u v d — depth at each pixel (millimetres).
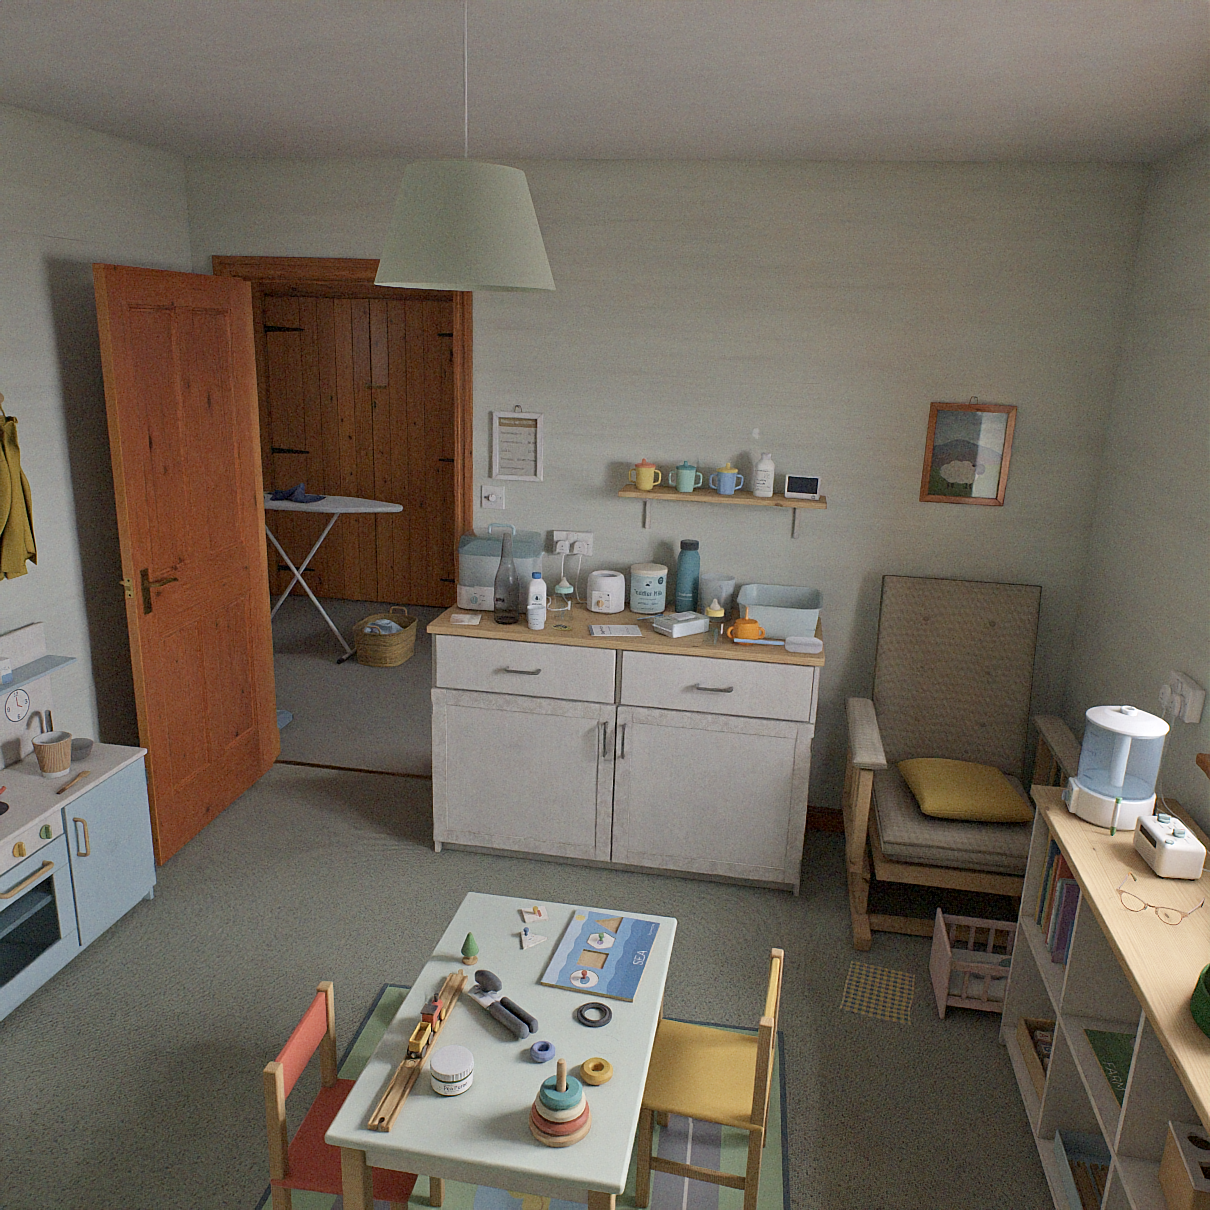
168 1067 2558
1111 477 3285
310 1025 1988
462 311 3627
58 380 3135
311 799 4016
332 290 6328
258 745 4132
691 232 3432
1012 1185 2286
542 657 3355
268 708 4197
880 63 2122
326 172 3596
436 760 3524
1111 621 3174
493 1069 1879
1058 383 3352
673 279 3482
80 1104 2429
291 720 4773
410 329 6323
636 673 3311
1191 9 1721
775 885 3476
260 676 4106
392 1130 1729
